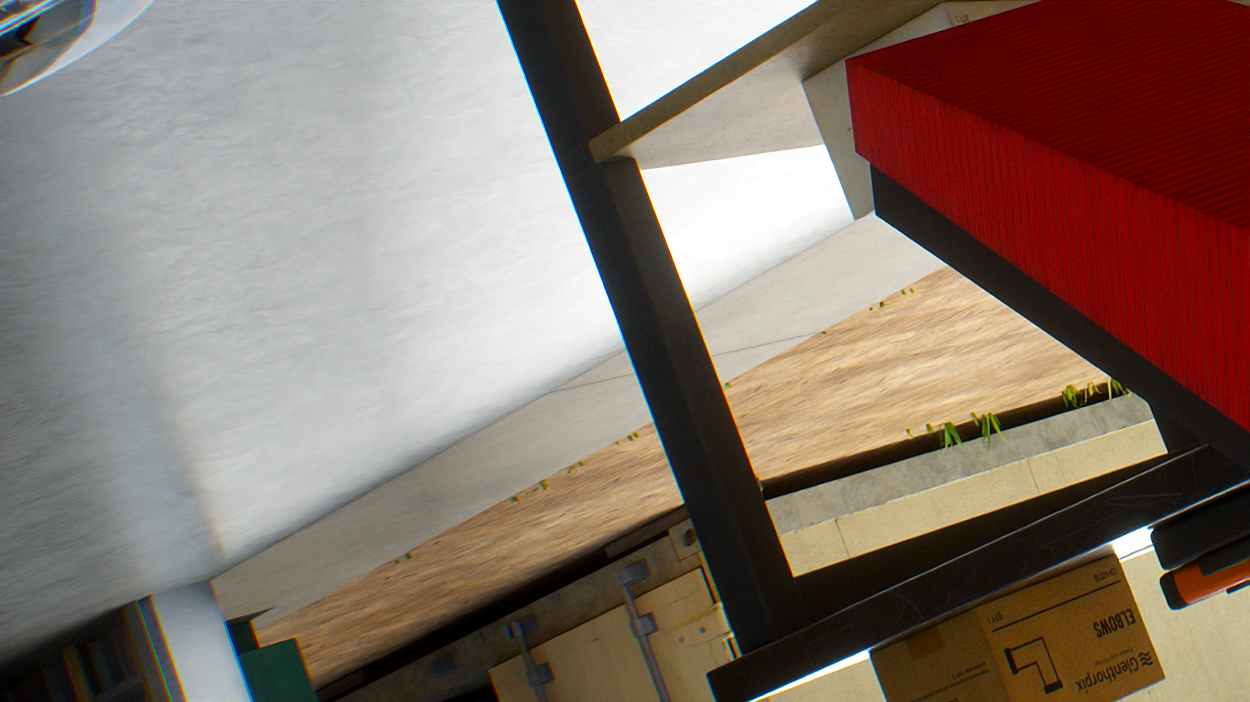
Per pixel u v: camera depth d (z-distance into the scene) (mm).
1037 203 64
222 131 3529
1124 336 62
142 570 6559
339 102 3612
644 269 2095
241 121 3521
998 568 1922
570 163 2117
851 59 71
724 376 7331
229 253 4115
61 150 3345
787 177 5205
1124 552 2254
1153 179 60
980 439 11264
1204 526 1942
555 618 10328
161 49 3144
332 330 4896
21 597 6246
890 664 2090
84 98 3199
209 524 6319
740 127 2178
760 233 5627
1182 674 11699
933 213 70
